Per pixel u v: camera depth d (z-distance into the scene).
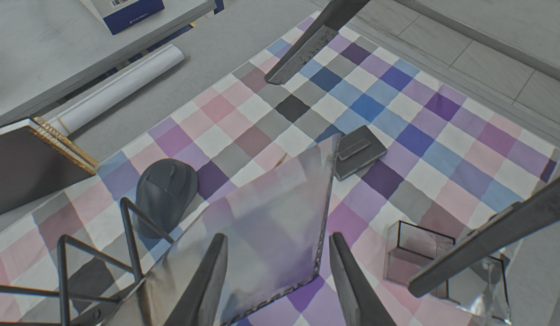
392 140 0.615
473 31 1.857
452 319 0.443
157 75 0.712
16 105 0.732
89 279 0.481
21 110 0.712
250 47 0.786
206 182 0.570
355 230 0.515
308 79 0.717
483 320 0.441
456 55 1.812
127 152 0.611
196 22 2.044
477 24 1.826
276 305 0.455
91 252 0.270
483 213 0.527
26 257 0.502
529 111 1.566
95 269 0.489
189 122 0.651
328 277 0.475
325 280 0.473
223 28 0.832
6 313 0.459
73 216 0.539
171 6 0.950
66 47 0.849
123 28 0.883
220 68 0.744
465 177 0.566
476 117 0.643
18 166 0.482
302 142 0.617
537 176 0.565
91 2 0.781
